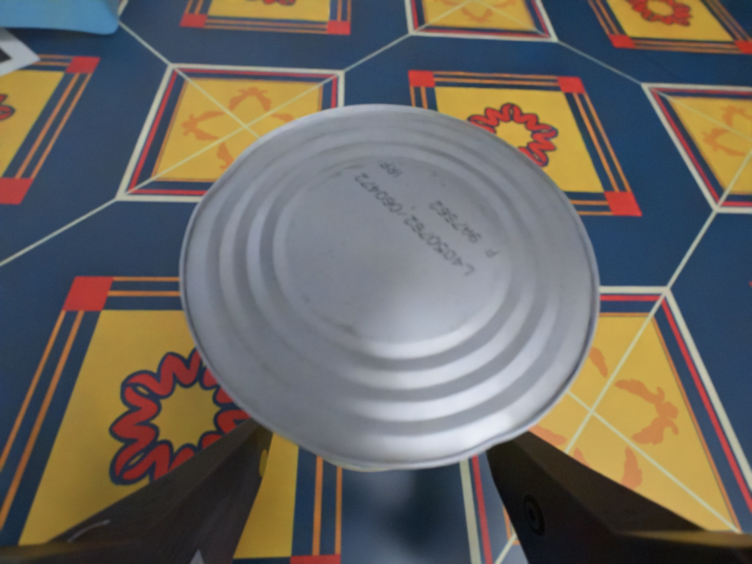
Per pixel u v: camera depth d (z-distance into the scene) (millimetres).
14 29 257
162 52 254
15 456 135
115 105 226
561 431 150
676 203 214
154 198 195
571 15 309
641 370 165
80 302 165
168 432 142
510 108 247
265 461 110
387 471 140
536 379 58
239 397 55
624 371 164
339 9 293
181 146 213
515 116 243
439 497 137
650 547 55
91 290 168
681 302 183
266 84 244
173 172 204
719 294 186
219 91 238
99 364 153
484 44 281
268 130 224
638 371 164
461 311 62
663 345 171
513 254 69
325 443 52
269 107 234
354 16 289
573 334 62
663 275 190
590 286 67
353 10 294
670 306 181
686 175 226
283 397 54
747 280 191
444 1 308
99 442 139
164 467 136
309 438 52
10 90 227
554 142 233
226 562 88
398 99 244
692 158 233
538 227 72
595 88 263
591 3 321
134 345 157
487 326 62
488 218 72
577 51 284
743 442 152
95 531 64
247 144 217
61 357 153
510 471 96
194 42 262
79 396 146
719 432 154
